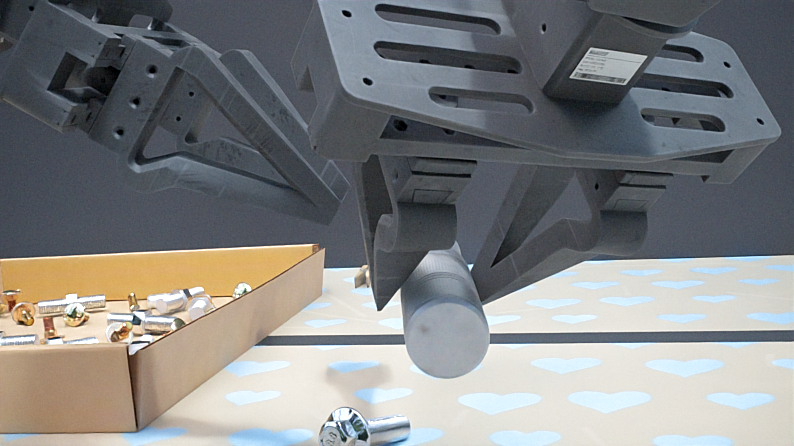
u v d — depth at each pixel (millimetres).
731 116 302
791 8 887
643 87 320
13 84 312
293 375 594
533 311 735
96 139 337
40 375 502
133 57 333
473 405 507
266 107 416
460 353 307
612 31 256
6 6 368
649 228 941
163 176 341
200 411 530
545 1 271
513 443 444
